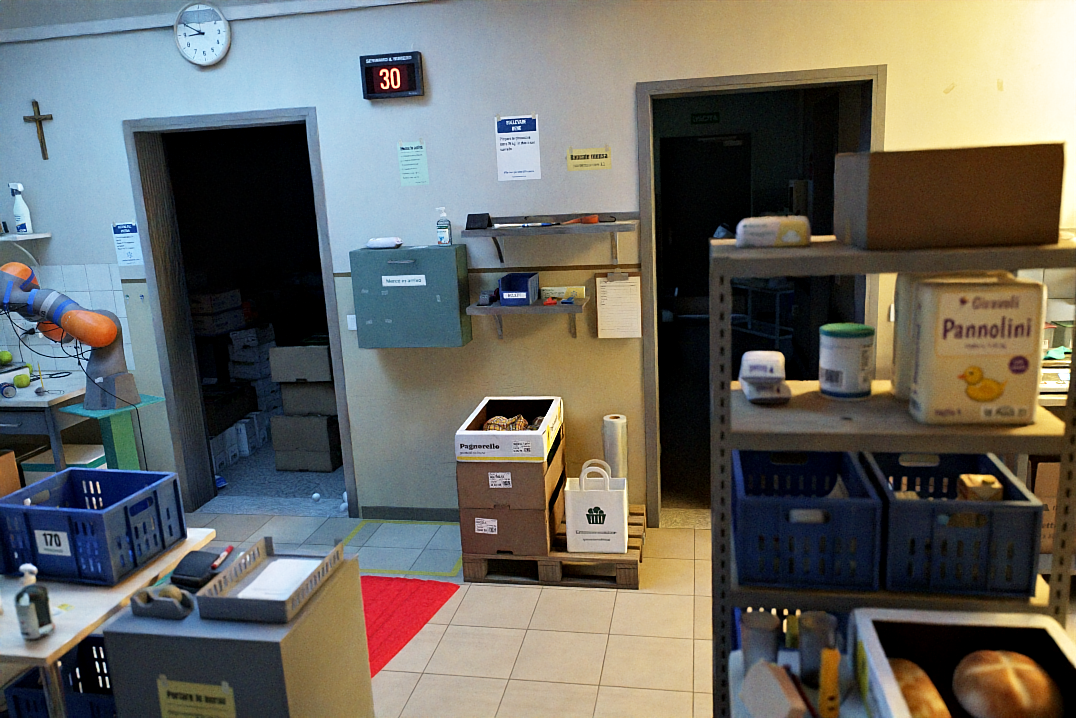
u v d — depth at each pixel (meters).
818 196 5.900
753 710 1.572
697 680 2.909
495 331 4.089
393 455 4.350
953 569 1.767
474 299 4.072
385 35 3.865
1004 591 1.749
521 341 4.075
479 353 4.131
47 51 4.209
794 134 9.065
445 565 3.874
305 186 8.528
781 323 9.198
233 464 5.456
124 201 4.316
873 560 1.786
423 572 3.813
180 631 2.018
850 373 1.929
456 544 4.090
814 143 5.826
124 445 3.825
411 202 4.023
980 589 1.763
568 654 3.107
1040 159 1.580
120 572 2.248
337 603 2.257
